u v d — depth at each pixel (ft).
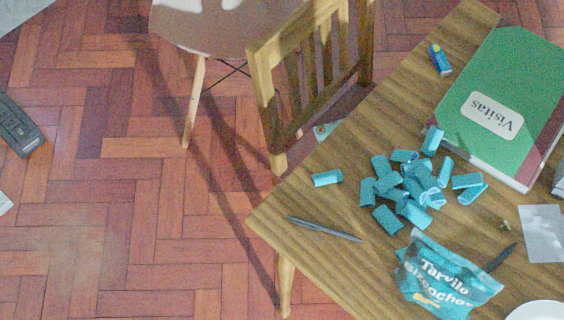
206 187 6.379
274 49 3.787
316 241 3.561
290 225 3.606
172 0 4.519
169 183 6.396
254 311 5.782
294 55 4.044
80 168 6.465
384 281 3.454
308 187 3.723
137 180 6.408
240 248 6.072
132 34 7.313
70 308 5.769
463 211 3.662
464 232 3.599
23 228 6.139
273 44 3.747
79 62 7.112
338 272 3.476
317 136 4.962
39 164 6.480
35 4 7.519
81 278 5.907
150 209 6.256
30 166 6.468
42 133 6.461
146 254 6.030
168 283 5.896
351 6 7.561
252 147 6.610
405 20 7.470
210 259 6.015
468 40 4.271
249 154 6.569
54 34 7.301
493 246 3.560
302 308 5.800
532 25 7.463
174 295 5.842
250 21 4.708
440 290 3.014
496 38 4.168
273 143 4.404
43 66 7.078
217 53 5.218
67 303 5.791
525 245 3.565
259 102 4.052
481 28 4.324
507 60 4.081
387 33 7.370
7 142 6.269
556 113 3.889
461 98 3.933
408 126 3.935
